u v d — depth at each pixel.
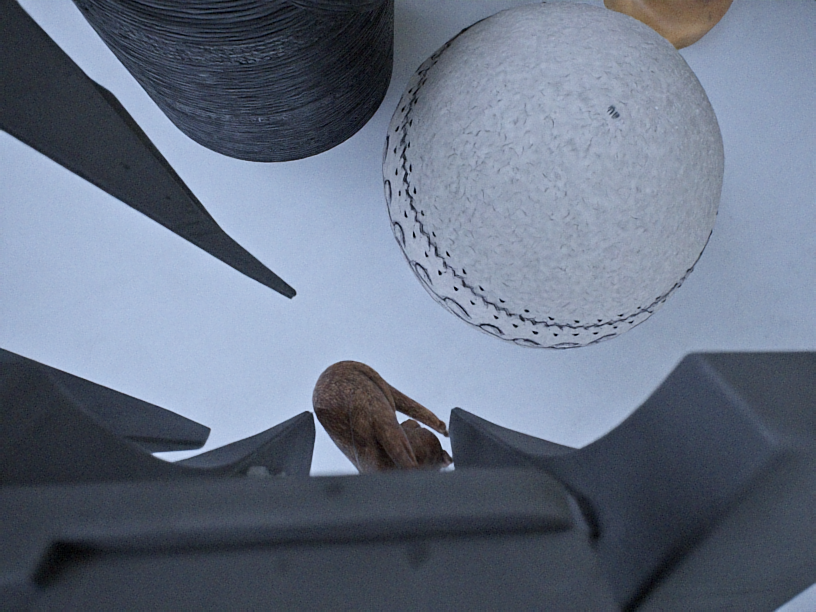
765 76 0.391
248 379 0.323
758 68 0.391
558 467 0.065
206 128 0.292
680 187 0.202
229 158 0.337
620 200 0.194
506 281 0.226
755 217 0.377
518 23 0.216
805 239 0.380
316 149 0.334
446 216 0.225
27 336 0.311
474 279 0.239
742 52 0.391
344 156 0.346
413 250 0.261
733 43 0.391
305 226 0.338
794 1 0.402
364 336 0.334
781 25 0.398
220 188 0.334
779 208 0.380
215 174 0.334
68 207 0.322
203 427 0.131
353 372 0.141
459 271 0.244
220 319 0.325
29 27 0.064
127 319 0.318
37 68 0.067
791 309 0.372
